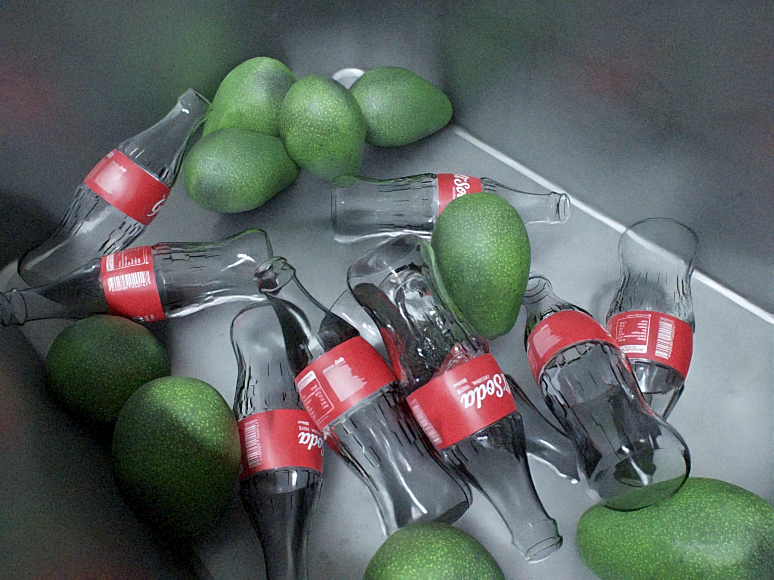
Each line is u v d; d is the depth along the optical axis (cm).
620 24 37.4
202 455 28.7
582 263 44.7
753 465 35.5
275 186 46.5
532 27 42.2
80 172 46.1
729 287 42.6
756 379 38.8
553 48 42.0
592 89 41.6
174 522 29.7
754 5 31.5
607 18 37.8
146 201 41.4
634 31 37.0
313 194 49.9
